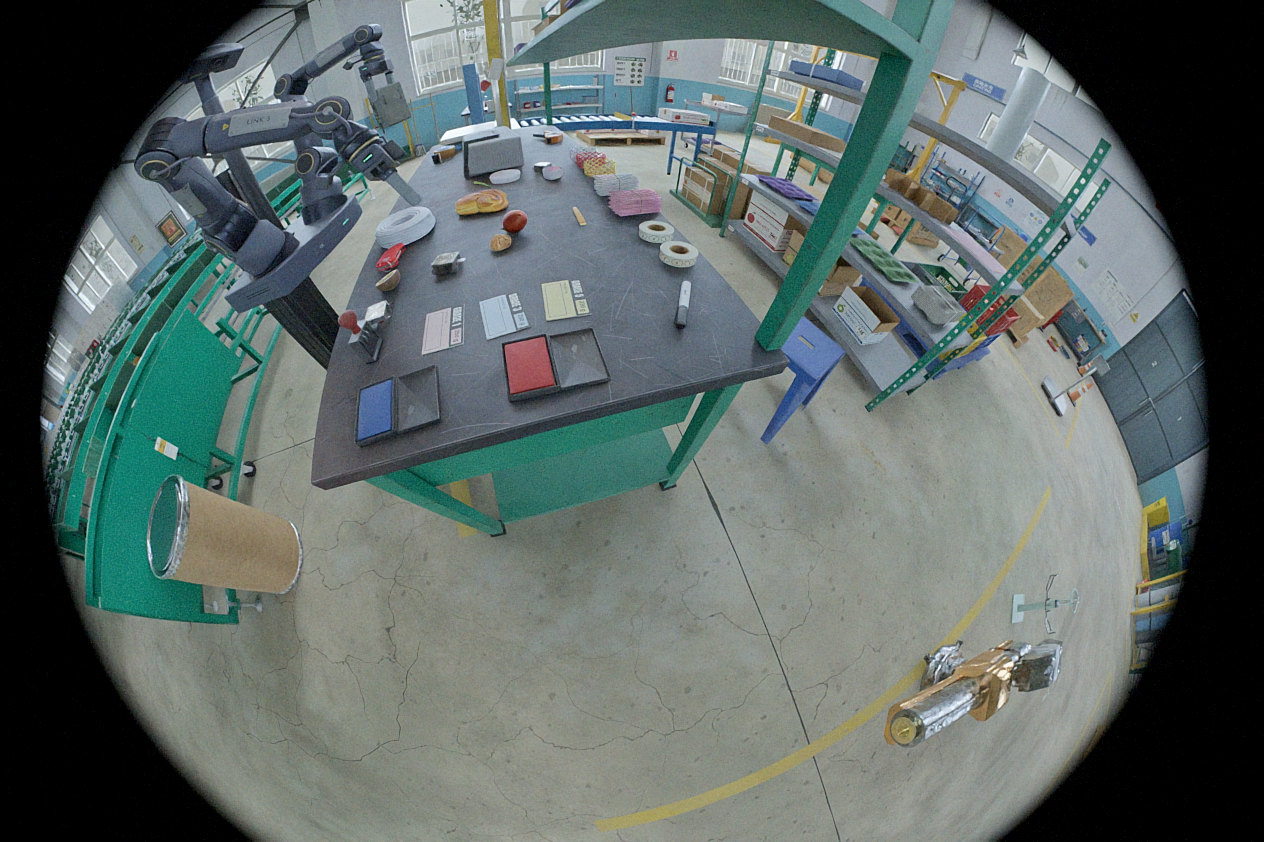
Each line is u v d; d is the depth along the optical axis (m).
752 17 0.121
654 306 0.542
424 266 0.599
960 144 0.461
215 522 0.558
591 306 0.535
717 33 0.217
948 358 1.257
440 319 0.510
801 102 4.012
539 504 1.036
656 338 0.504
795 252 1.701
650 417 0.718
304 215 0.528
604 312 0.528
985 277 0.663
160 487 0.422
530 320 0.514
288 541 0.923
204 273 0.899
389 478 0.490
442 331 0.496
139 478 0.348
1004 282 0.594
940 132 0.498
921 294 1.030
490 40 0.835
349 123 0.217
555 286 0.556
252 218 0.318
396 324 0.508
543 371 0.447
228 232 0.276
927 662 0.815
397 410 0.415
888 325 1.367
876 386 1.394
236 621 0.630
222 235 0.266
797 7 0.072
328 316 0.867
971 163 3.375
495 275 0.576
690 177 2.271
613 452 1.138
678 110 2.052
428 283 0.567
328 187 0.285
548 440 0.662
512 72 3.218
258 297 0.463
